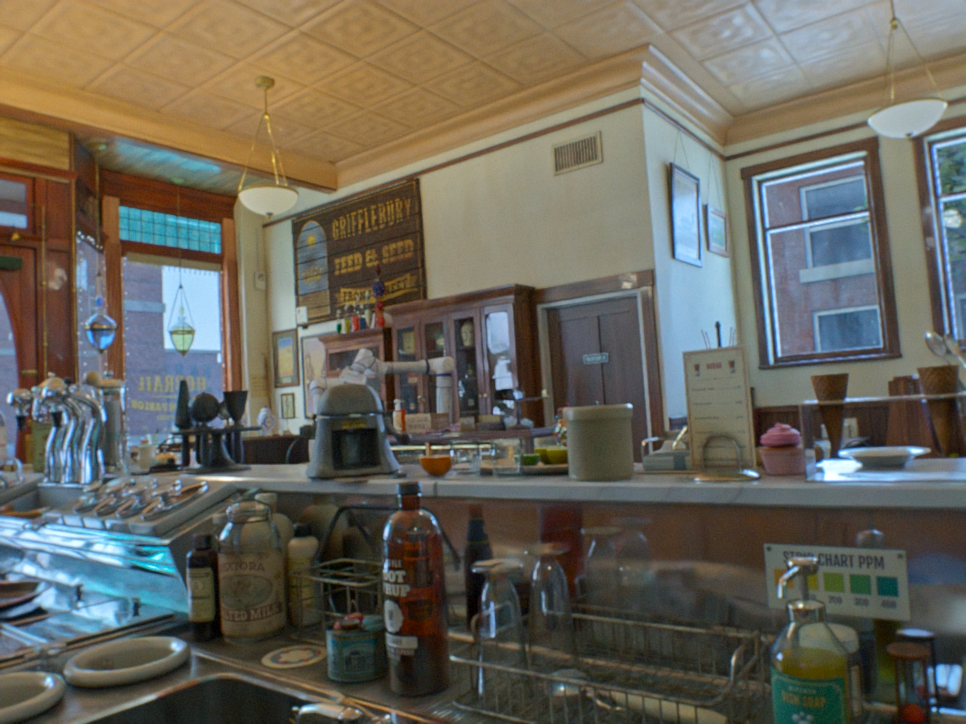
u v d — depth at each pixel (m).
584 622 1.126
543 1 4.609
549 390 6.039
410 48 5.125
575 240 5.851
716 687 0.975
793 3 4.801
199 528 1.464
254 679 1.123
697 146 6.433
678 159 6.020
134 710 1.049
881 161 6.173
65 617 1.425
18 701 1.105
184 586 1.427
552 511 1.165
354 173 7.391
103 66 5.033
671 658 1.010
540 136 6.069
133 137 5.850
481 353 6.061
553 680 0.939
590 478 1.109
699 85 6.049
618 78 5.581
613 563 1.097
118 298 7.047
